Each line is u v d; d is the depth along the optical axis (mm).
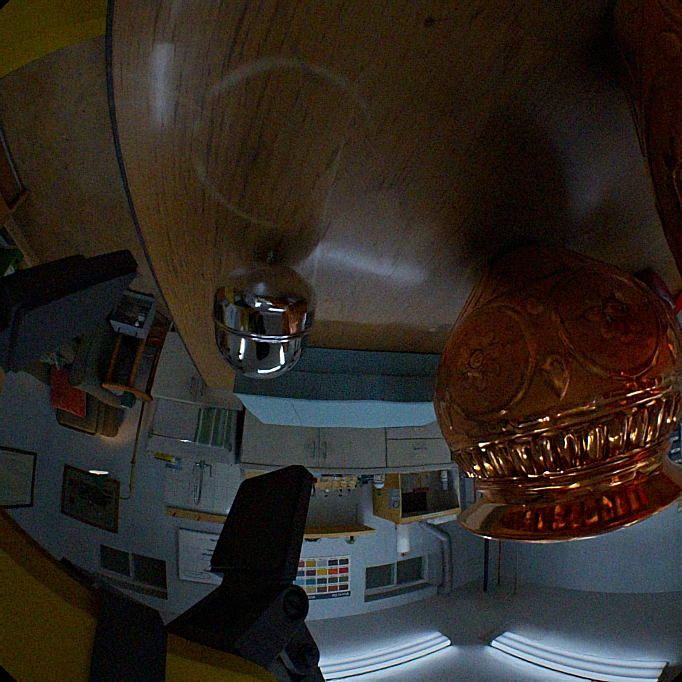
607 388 51
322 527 1819
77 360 1107
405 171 92
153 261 132
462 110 66
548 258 88
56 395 1193
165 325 1681
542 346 66
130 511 1390
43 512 965
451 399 96
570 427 57
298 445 1551
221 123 70
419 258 136
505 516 71
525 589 1403
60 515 1071
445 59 50
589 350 56
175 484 1634
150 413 1802
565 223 102
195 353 255
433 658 824
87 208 743
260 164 88
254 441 1475
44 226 738
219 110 66
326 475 1538
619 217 88
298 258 138
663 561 491
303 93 64
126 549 1221
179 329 208
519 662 542
